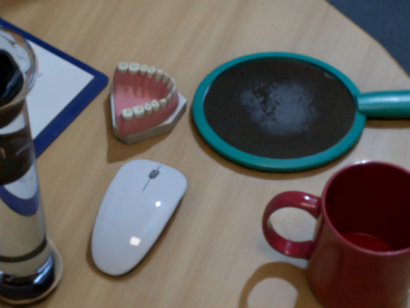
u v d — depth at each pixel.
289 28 0.949
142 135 0.861
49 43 0.936
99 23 0.951
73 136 0.870
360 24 1.992
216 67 0.919
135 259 0.783
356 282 0.721
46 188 0.837
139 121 0.846
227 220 0.819
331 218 0.780
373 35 1.975
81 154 0.859
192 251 0.801
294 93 0.889
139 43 0.936
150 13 0.960
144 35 0.942
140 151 0.861
